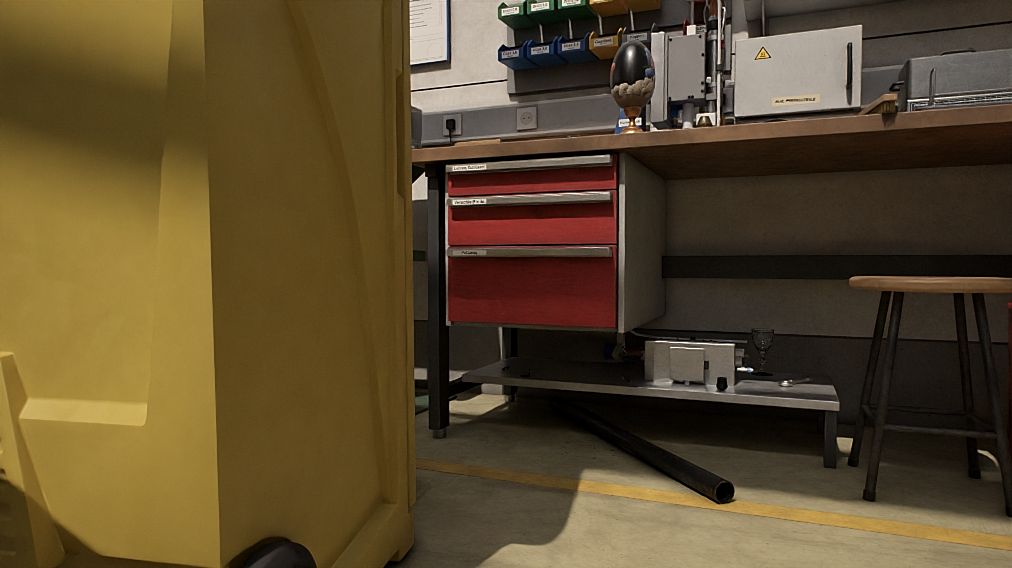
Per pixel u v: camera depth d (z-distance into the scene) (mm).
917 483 1671
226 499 766
